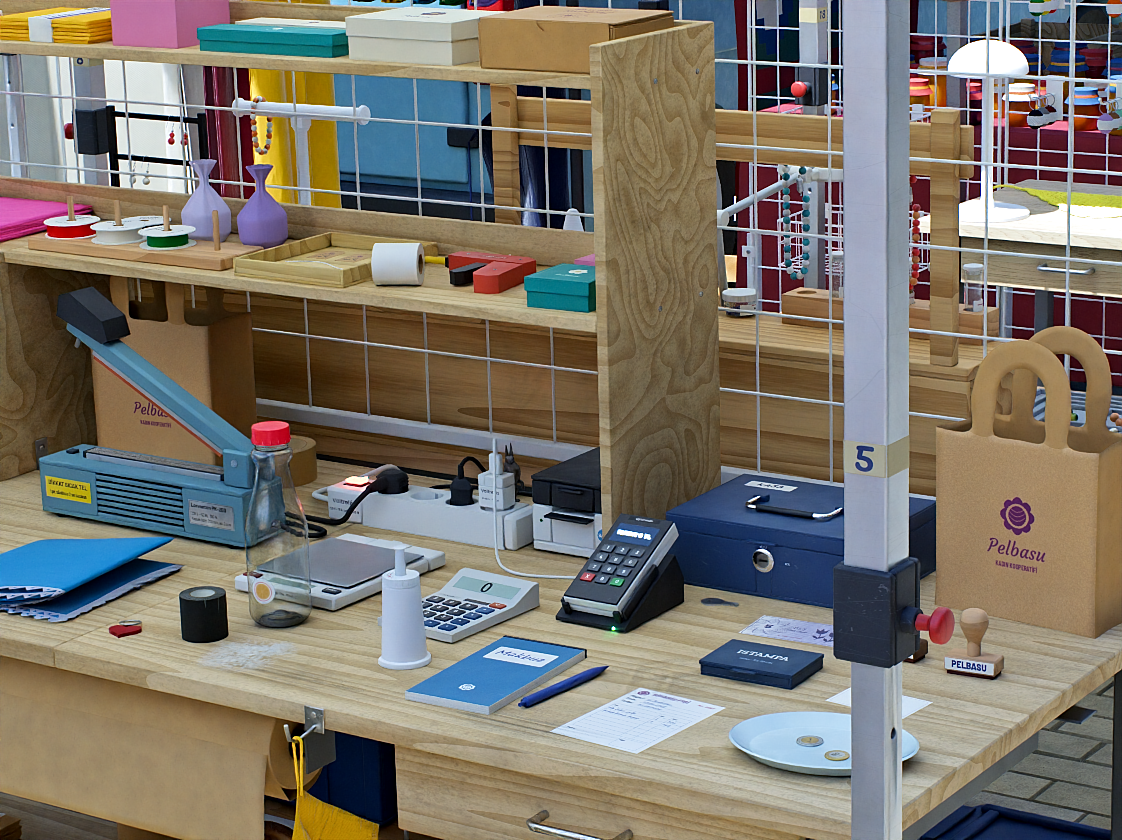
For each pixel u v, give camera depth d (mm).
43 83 7297
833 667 2856
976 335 3181
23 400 3659
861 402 2208
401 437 3749
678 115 3162
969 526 2997
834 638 2264
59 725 3082
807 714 2689
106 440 3706
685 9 7668
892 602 2229
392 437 3758
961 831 3597
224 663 2923
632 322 3132
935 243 3232
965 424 3023
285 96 6420
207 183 3601
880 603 2232
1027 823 3639
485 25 3188
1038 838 3590
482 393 3655
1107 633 2934
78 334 3414
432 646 2956
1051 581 2946
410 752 2776
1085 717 2834
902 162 2169
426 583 3169
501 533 3281
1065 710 2779
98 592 3150
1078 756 4617
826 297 3471
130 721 3026
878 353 2190
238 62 3395
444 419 3700
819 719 2685
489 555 3266
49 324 3683
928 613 3014
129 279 3801
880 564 2232
